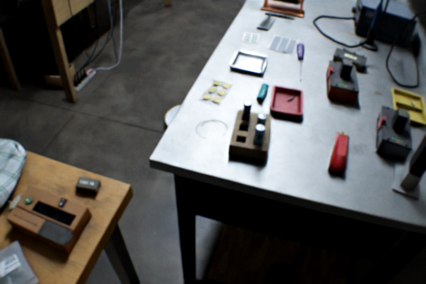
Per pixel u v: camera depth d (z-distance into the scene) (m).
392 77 0.945
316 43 1.098
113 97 2.306
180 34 2.963
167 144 0.747
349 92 0.846
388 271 0.798
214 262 1.299
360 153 0.739
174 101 2.282
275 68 0.972
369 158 0.728
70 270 0.530
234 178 0.684
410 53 1.107
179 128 0.783
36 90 2.369
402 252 0.727
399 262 0.756
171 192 1.757
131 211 1.666
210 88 0.891
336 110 0.845
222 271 1.271
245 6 1.295
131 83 2.423
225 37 1.098
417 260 0.783
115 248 0.733
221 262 1.299
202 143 0.751
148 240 1.555
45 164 0.696
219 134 0.772
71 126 2.093
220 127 0.789
